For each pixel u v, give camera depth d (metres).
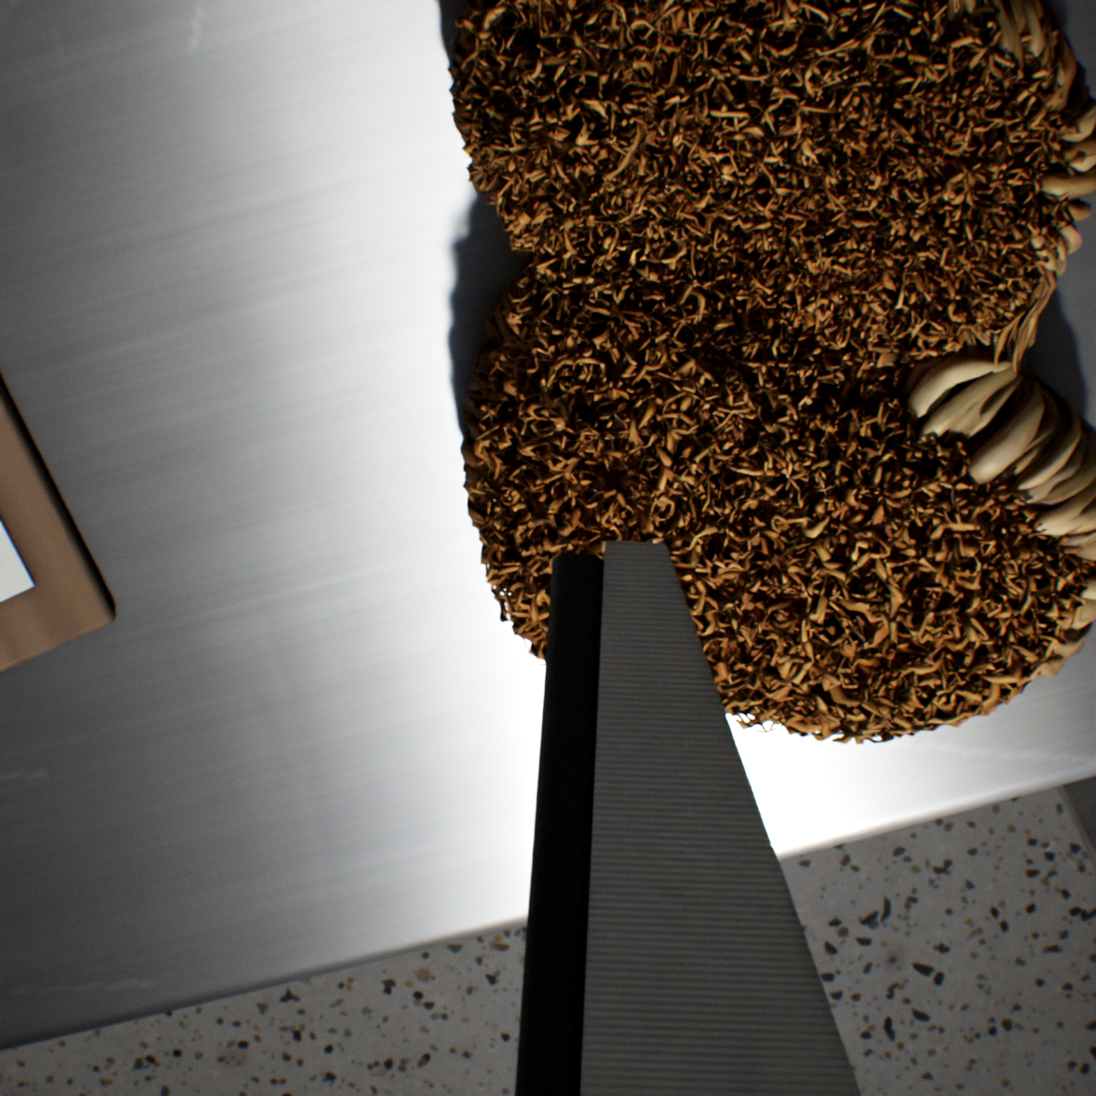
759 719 0.310
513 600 0.296
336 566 0.322
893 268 0.281
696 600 0.291
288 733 0.327
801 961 0.087
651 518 0.288
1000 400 0.292
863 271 0.282
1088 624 0.307
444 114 0.307
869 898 1.308
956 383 0.290
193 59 0.305
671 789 0.095
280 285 0.312
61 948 0.335
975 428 0.290
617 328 0.286
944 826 1.298
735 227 0.283
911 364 0.292
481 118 0.281
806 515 0.287
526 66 0.278
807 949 0.087
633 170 0.278
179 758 0.328
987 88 0.277
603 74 0.274
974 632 0.291
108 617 0.320
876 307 0.285
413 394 0.316
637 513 0.288
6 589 0.318
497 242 0.311
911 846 1.301
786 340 0.289
